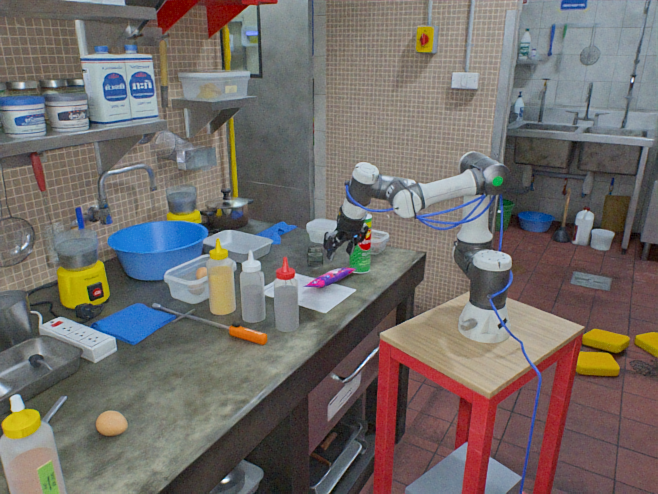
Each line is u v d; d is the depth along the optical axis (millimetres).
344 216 1354
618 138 3677
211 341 1252
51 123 1308
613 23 4033
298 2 2734
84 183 1608
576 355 1383
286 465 1294
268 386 1087
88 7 1263
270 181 3189
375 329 1668
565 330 1348
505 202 4492
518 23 2364
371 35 2640
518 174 4734
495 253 1291
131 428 965
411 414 2198
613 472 1902
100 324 1289
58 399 1030
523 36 4295
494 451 1998
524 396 2316
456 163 2622
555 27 4232
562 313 3046
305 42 2784
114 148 1584
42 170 1427
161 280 1579
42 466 741
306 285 1496
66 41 1477
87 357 1172
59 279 1366
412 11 2502
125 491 828
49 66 1448
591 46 4138
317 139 2985
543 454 1510
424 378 2439
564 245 4104
